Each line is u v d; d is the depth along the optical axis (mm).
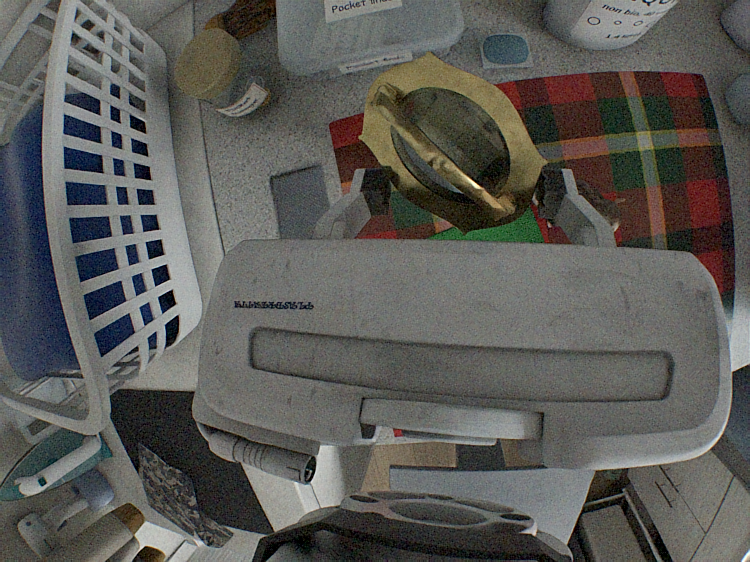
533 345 90
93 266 297
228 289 124
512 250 105
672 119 233
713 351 68
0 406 402
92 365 186
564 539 431
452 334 97
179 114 348
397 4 229
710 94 211
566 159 270
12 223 264
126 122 265
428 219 309
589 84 250
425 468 463
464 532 66
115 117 300
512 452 1266
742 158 213
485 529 75
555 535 433
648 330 81
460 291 102
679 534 624
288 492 413
